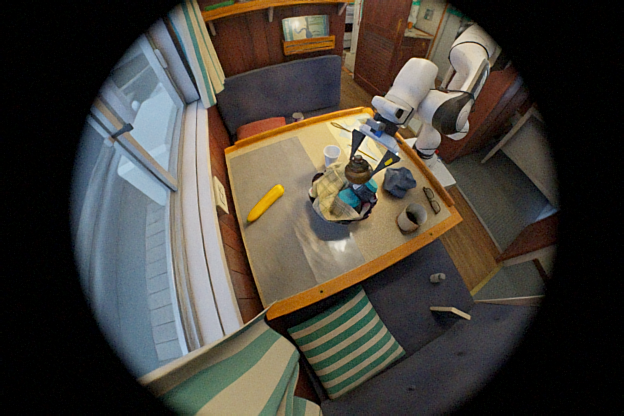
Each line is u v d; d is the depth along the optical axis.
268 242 0.641
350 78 2.580
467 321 0.628
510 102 1.071
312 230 0.661
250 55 0.928
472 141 1.483
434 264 0.838
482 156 1.841
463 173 1.705
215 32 0.724
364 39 1.861
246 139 0.841
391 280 0.815
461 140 1.466
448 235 1.396
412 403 0.378
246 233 0.657
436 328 0.694
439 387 0.387
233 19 0.709
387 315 0.748
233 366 0.151
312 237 0.649
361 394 0.519
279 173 0.777
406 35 1.706
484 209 1.502
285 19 0.801
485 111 1.120
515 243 1.235
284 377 0.183
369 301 0.720
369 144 0.854
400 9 1.208
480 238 1.369
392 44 1.556
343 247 0.631
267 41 0.892
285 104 1.236
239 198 0.725
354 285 0.823
